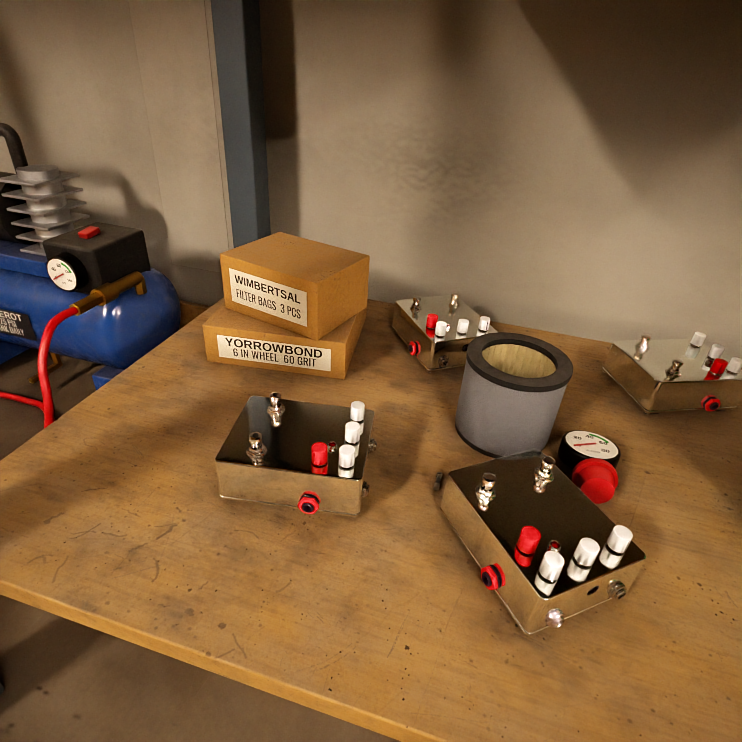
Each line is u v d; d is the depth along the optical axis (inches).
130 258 28.29
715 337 27.51
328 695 11.67
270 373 22.96
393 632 13.04
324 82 26.45
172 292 31.52
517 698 11.87
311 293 20.70
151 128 30.55
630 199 25.22
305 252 23.26
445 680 12.11
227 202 31.71
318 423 17.22
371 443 17.85
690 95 22.42
